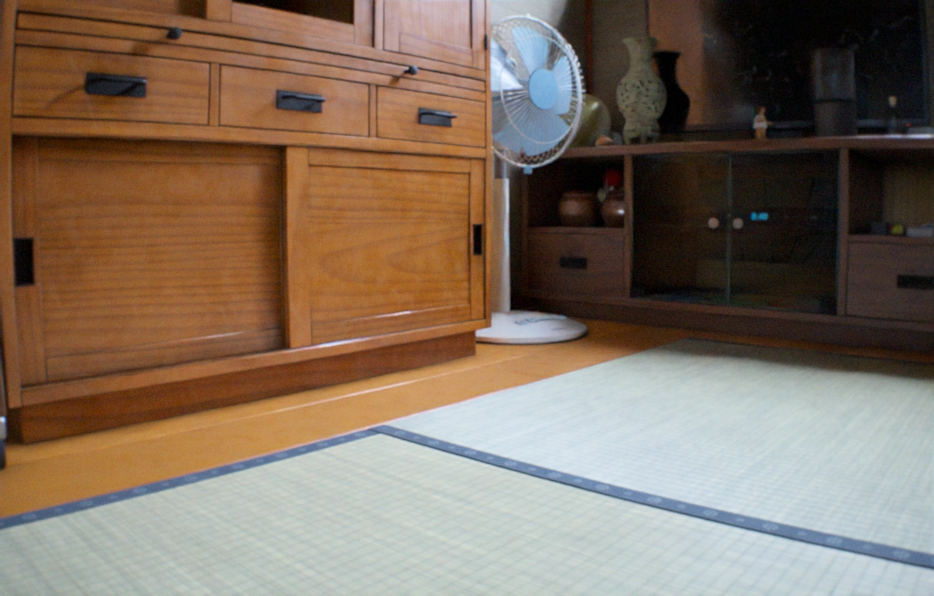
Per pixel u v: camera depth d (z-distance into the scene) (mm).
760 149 1583
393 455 851
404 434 935
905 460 774
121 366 927
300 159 1107
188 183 991
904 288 1399
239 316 1067
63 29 811
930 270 1360
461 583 542
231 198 1045
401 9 1238
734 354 1452
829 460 793
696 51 1854
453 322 1385
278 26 1057
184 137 955
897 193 1731
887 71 1586
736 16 1783
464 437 924
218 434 916
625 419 998
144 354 952
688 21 1857
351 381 1235
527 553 594
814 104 1696
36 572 515
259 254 1087
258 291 1090
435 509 690
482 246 1434
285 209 1099
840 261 1488
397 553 594
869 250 1444
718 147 1648
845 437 875
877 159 1677
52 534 588
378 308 1248
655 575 547
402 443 898
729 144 1629
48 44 799
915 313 1387
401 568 566
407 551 598
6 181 778
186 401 1007
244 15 1011
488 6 1400
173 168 972
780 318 1588
